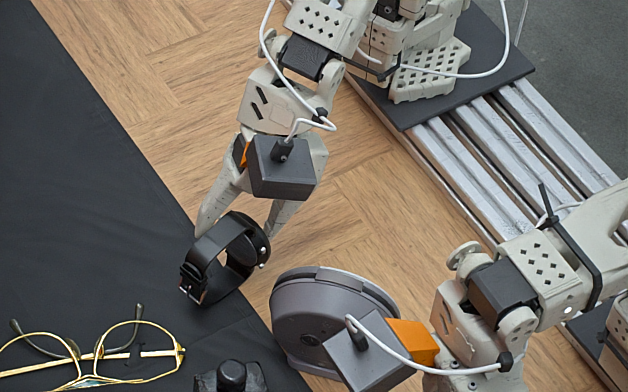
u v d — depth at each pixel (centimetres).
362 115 135.4
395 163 132.3
